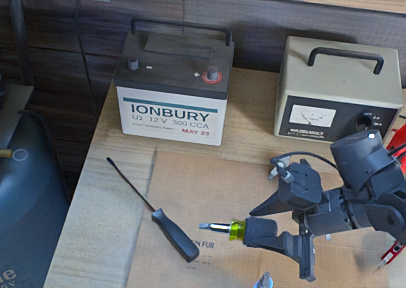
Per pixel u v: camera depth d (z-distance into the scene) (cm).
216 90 88.8
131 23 94.0
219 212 92.4
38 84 131.9
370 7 57.6
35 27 116.7
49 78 129.6
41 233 118.6
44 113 141.2
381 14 102.7
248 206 93.4
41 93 134.7
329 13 103.9
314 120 96.9
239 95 109.4
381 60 92.8
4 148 98.3
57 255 86.6
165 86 89.3
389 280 86.7
